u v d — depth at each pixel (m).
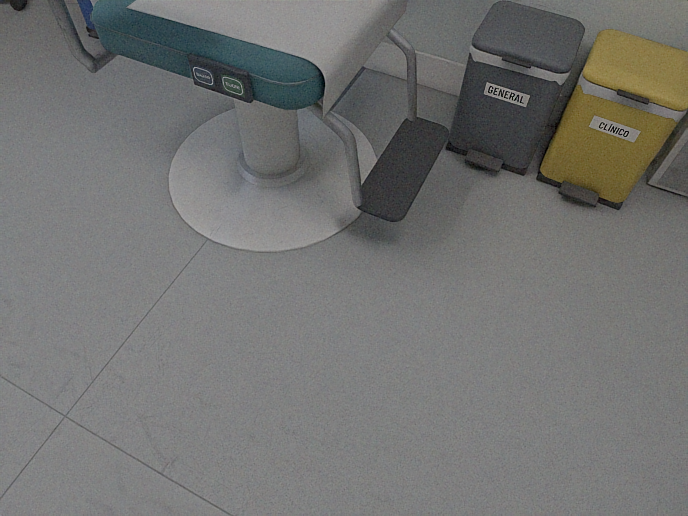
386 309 1.147
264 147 1.237
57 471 0.926
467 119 1.340
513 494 0.924
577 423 1.004
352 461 0.953
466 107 1.314
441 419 1.004
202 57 0.827
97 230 1.259
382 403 1.020
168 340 1.089
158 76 1.631
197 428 0.982
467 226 1.293
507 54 1.154
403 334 1.112
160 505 0.899
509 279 1.202
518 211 1.327
